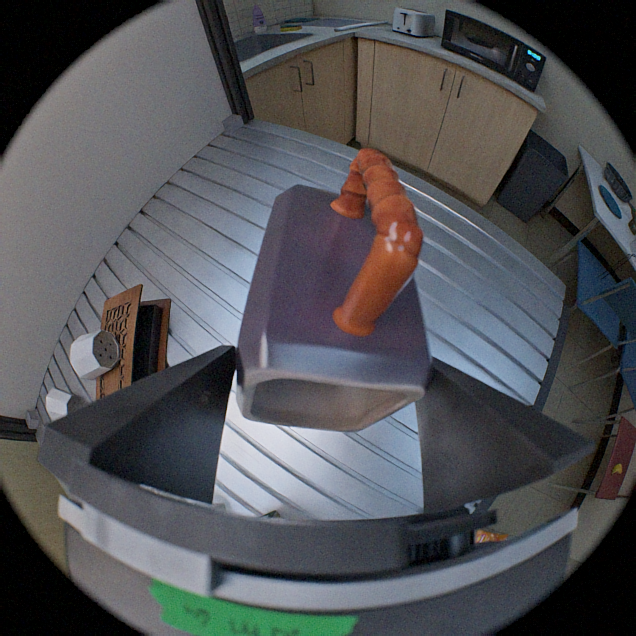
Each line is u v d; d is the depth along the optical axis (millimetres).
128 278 472
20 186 184
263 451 386
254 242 468
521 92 535
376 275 71
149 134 404
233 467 370
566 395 1073
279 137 548
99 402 51
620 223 563
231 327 429
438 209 467
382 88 1001
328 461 368
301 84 768
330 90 978
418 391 94
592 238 1178
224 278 453
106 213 437
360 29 708
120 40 139
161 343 426
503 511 944
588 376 1077
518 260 437
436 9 524
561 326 392
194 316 451
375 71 911
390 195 73
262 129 564
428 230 455
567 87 443
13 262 247
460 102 826
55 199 290
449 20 432
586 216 1102
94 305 464
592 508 610
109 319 400
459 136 1017
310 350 85
